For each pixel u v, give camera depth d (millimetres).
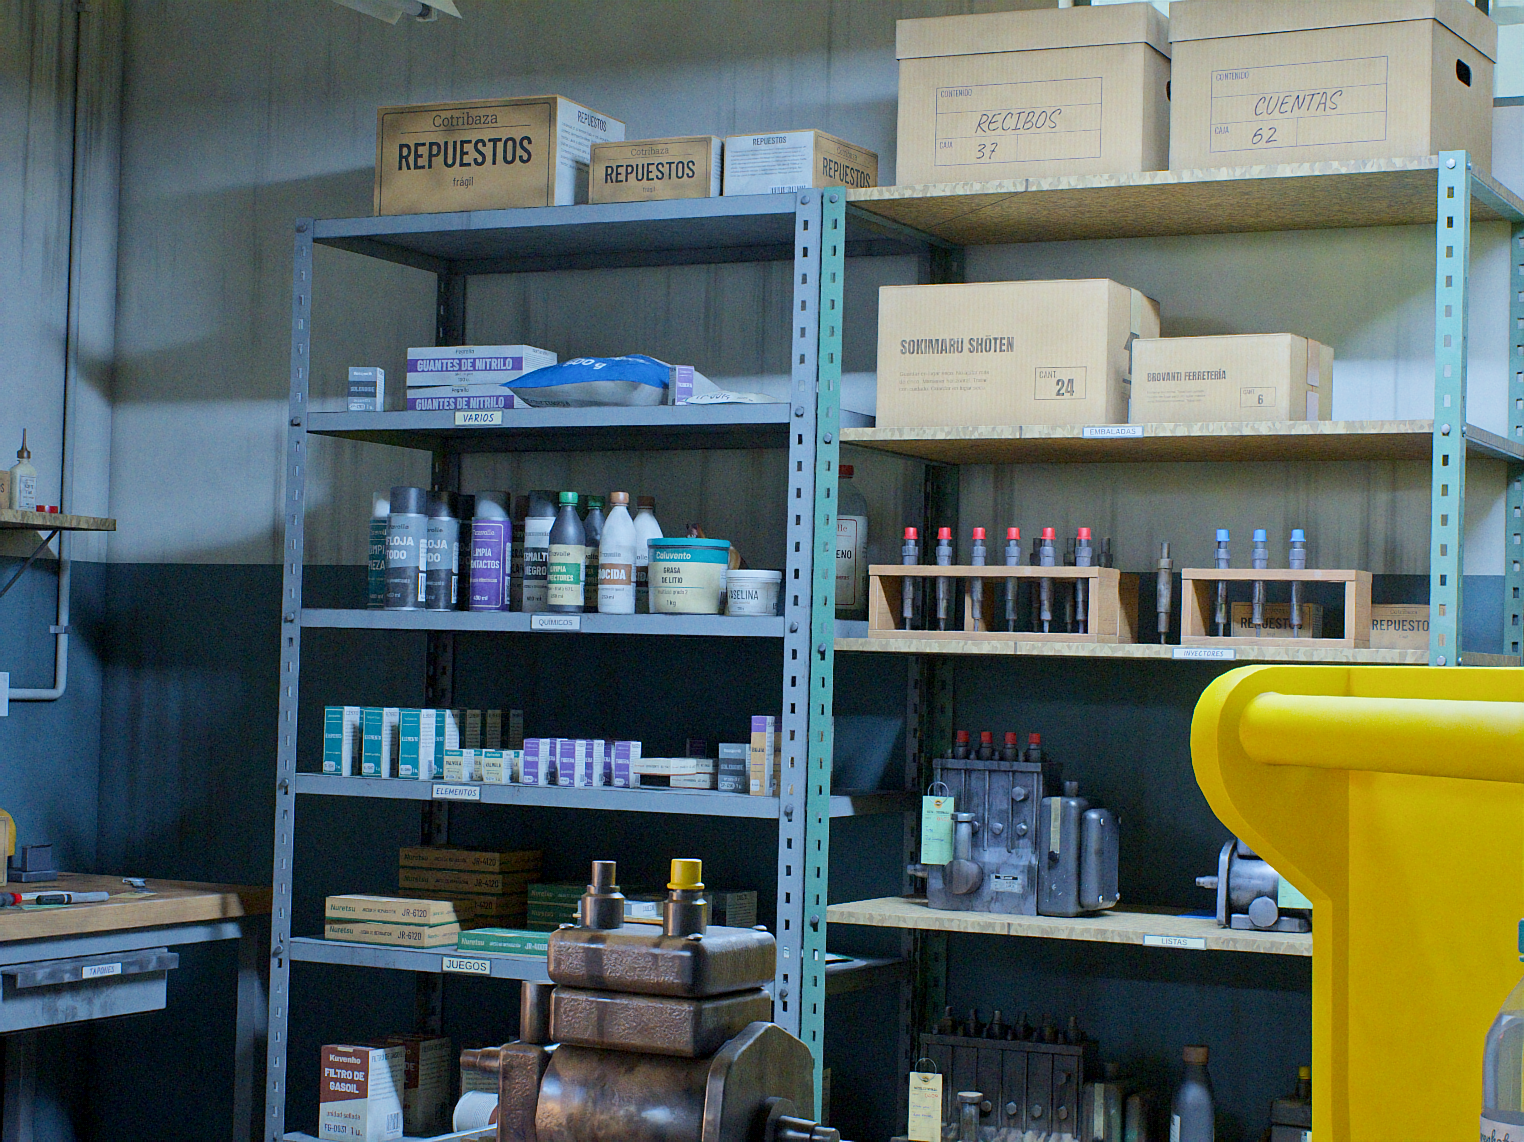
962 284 4204
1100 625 4077
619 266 4904
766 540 4764
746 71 4819
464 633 5003
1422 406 4278
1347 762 2666
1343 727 2651
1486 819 2644
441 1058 4755
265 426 5237
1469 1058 2663
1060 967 4499
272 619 5212
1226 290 4423
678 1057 1608
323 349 5186
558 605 4438
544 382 4485
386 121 4699
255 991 4877
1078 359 4125
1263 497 4383
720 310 4822
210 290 5307
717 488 4810
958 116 4201
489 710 4722
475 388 4757
